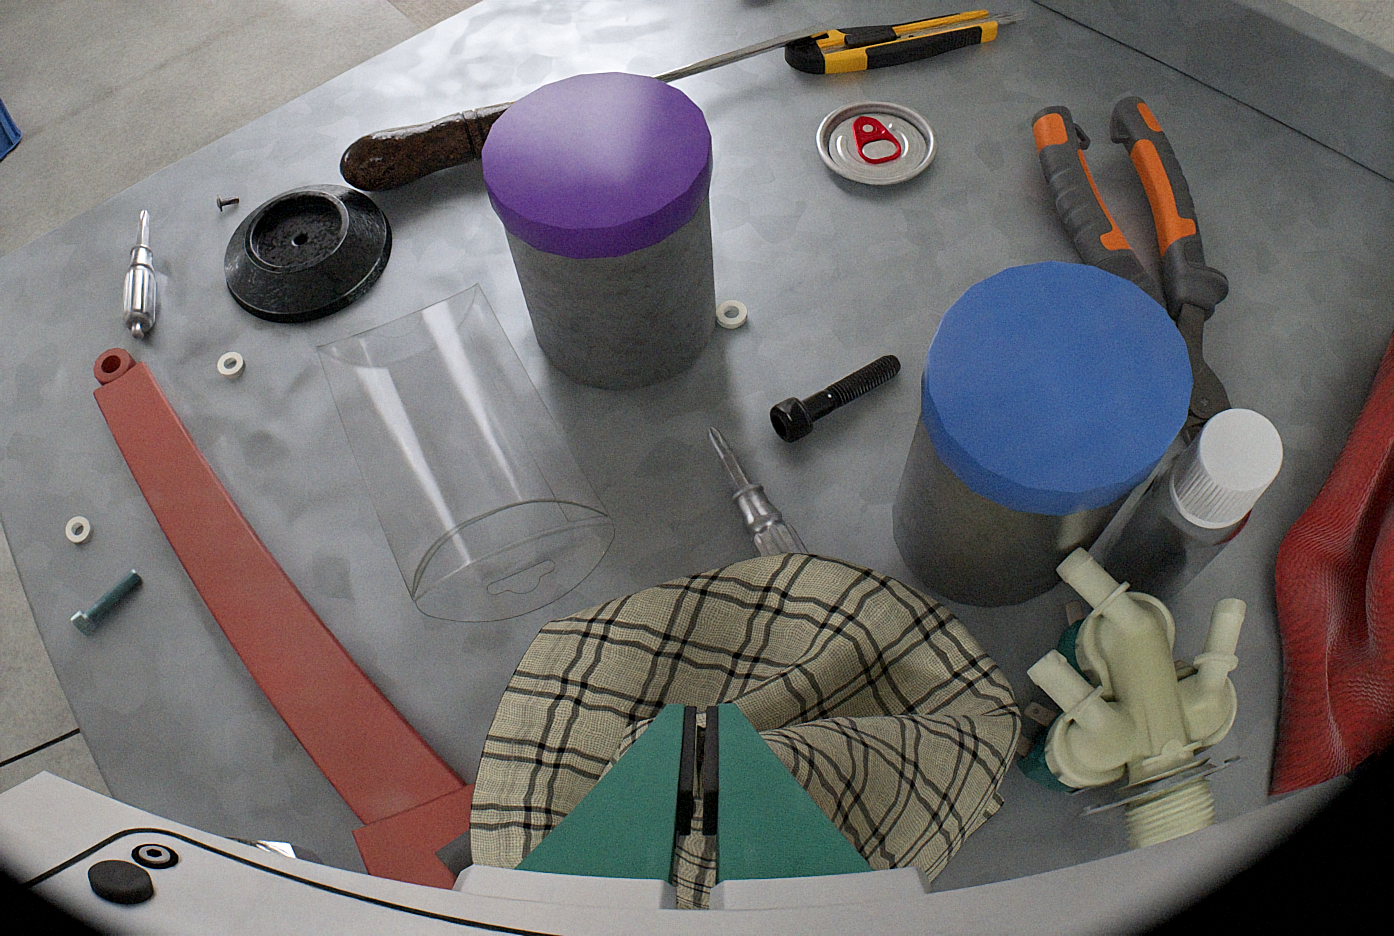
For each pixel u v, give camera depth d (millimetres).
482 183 460
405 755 220
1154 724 171
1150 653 190
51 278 419
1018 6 530
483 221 438
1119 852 165
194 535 291
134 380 354
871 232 407
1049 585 248
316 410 354
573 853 76
